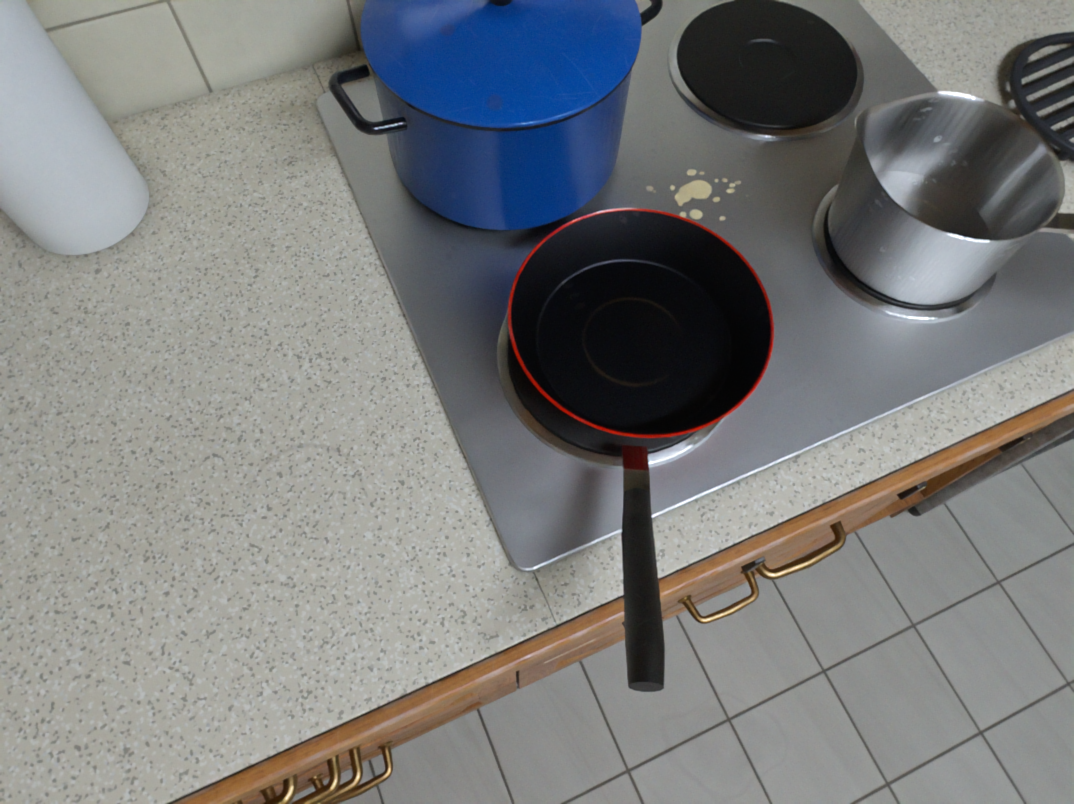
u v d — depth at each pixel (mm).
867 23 778
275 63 734
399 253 641
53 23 619
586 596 528
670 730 1326
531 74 529
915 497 1376
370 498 554
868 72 747
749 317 578
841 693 1359
